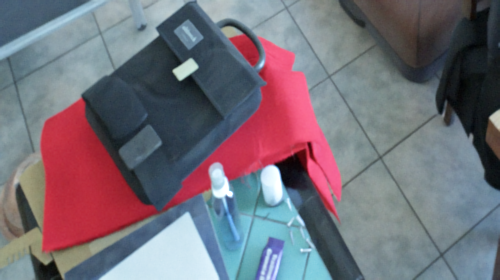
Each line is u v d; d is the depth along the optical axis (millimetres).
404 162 2226
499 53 1790
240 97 1111
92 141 1144
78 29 2615
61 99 2422
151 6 2674
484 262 2018
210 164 1112
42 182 1110
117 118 1087
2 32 2303
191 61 1153
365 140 2280
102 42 2573
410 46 2309
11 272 2048
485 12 1946
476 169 2202
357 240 2072
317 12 2626
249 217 1117
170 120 1099
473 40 1888
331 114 2346
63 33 2605
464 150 2245
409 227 2092
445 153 2241
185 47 1175
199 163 1087
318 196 1133
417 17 2308
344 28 2574
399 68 2423
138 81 1150
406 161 2228
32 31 2315
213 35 1189
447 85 1986
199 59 1159
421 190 2164
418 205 2134
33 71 2503
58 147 1133
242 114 1123
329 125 2320
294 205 1127
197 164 1083
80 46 2564
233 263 1071
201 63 1153
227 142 1136
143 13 2558
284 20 2607
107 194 1084
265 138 1135
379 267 2020
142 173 1035
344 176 2203
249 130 1148
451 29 2355
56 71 2497
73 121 1167
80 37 2591
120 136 1070
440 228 2086
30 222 1118
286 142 1121
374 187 2176
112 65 2508
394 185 2178
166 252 999
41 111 2394
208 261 989
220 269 985
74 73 2489
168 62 1171
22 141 2323
